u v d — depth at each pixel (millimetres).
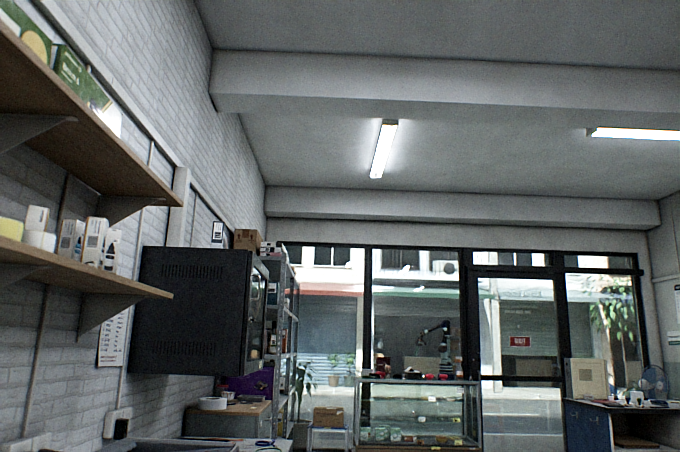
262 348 2320
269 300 3421
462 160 4503
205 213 2870
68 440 1399
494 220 5423
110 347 1649
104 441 1631
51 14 1215
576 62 2916
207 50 2773
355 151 4376
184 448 1366
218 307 1863
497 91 2884
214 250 1917
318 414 4677
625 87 2916
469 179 4999
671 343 5154
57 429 1340
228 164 3451
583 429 3293
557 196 5453
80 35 1353
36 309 1228
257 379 3280
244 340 1837
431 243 5547
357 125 3859
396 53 2893
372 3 2473
